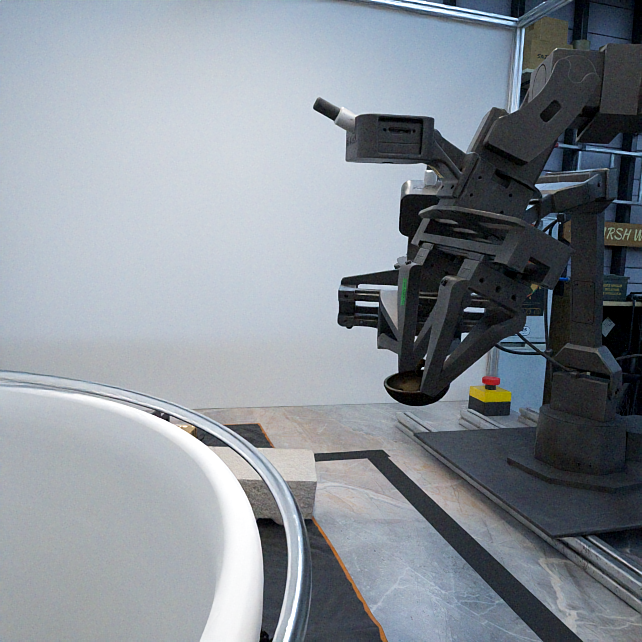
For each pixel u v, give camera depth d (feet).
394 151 1.115
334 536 2.344
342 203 4.169
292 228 4.095
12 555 0.835
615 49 1.134
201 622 0.549
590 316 2.771
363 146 1.106
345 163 4.138
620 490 2.603
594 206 2.641
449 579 2.064
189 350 4.008
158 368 3.967
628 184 14.023
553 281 1.038
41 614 0.823
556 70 1.136
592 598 1.976
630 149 13.953
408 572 2.100
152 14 3.675
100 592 0.767
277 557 2.159
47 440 0.805
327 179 4.118
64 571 0.804
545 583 2.060
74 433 0.782
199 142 3.853
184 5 3.719
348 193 4.172
